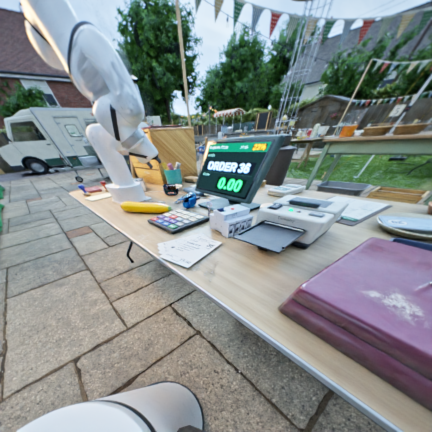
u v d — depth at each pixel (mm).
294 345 184
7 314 1061
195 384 697
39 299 1149
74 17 304
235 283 267
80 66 322
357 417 588
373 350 140
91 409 255
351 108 7351
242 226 377
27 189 4446
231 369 733
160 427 277
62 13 292
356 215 431
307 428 575
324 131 4492
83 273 1353
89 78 337
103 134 481
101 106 355
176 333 885
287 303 193
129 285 1205
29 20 325
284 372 712
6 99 8735
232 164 422
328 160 5071
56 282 1284
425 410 137
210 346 819
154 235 420
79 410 255
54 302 1118
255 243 280
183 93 11617
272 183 2306
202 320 938
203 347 817
